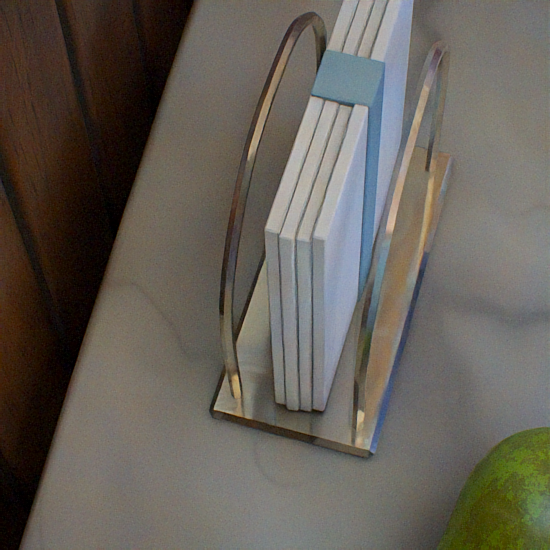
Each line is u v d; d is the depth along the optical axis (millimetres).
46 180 464
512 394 462
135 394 465
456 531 404
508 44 538
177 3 608
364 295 477
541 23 544
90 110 505
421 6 549
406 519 440
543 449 395
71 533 440
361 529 439
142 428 459
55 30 443
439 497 444
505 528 385
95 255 547
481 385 464
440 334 474
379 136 409
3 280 437
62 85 462
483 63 534
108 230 561
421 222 491
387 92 412
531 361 468
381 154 437
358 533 438
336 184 360
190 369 470
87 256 535
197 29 546
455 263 488
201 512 443
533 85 528
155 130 521
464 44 539
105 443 456
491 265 487
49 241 480
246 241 495
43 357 498
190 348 474
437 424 457
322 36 449
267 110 385
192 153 515
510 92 526
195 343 475
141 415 461
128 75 548
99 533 440
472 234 494
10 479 487
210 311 481
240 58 537
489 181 506
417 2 550
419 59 535
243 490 447
